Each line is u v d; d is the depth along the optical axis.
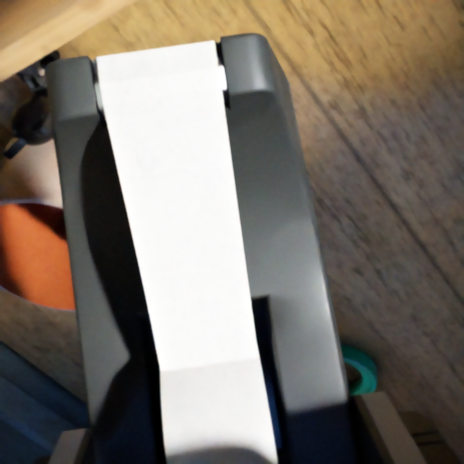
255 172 0.147
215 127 0.128
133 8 0.345
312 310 0.159
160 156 0.130
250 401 0.140
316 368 0.157
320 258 0.158
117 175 0.144
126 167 0.130
